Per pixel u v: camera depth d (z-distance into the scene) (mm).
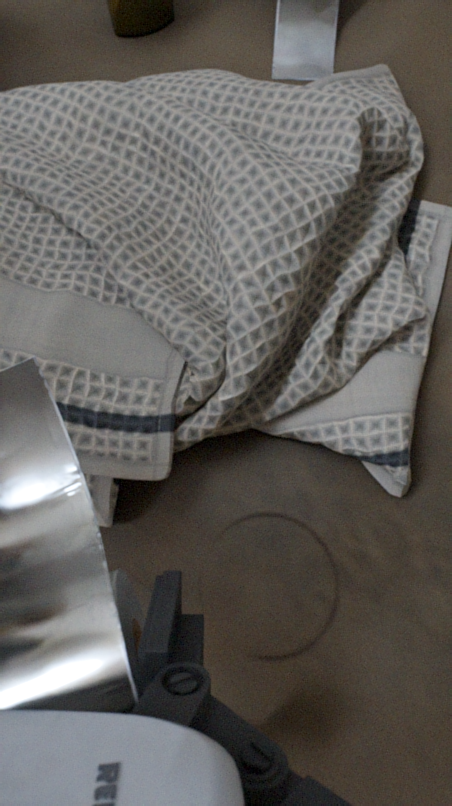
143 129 275
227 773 79
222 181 247
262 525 264
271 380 265
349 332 265
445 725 238
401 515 263
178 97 300
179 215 285
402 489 254
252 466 273
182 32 353
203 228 276
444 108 329
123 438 248
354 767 235
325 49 342
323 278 275
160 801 72
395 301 265
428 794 231
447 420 276
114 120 280
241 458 274
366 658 246
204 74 309
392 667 245
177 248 282
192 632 141
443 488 266
